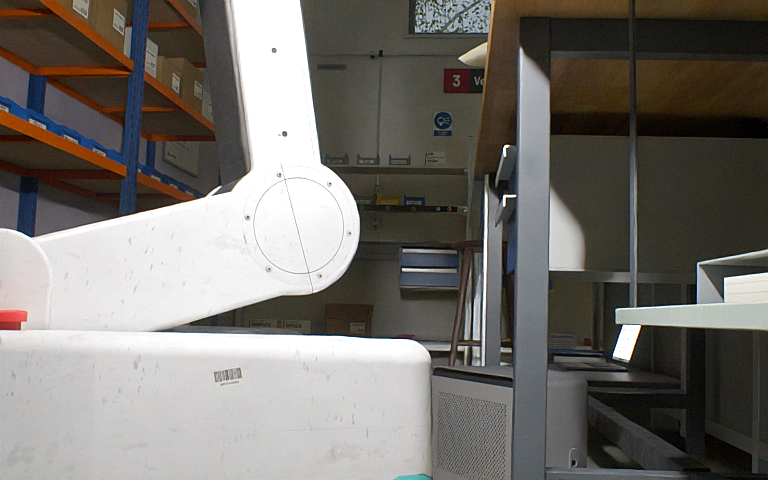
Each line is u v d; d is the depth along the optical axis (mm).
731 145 1602
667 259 1593
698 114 1627
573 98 1547
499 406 1615
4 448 649
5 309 737
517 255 1101
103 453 657
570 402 1622
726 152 1602
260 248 883
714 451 2492
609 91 1489
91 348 681
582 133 1836
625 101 1553
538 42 1126
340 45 6448
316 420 724
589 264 1607
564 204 1623
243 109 933
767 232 1579
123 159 3173
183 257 844
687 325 691
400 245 5491
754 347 1965
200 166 5406
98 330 799
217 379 704
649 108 1597
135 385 682
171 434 680
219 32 959
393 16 6430
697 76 1374
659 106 1579
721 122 1683
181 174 5041
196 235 851
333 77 6428
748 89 1436
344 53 6363
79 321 792
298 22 960
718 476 1026
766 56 1106
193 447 683
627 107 1596
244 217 877
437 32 6470
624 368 2867
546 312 1089
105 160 2938
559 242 1617
